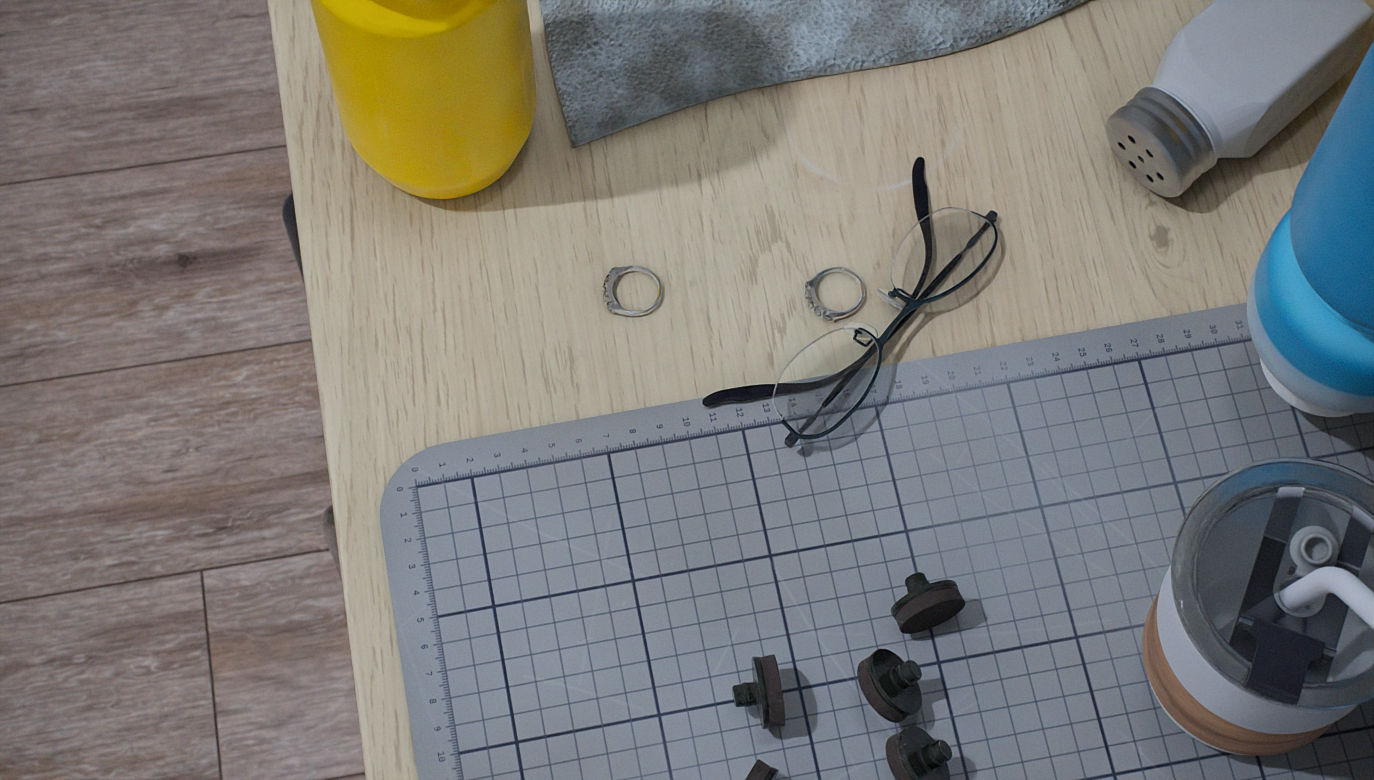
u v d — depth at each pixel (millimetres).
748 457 861
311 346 1878
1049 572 846
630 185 907
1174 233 903
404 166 867
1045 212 906
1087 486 859
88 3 1994
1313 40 880
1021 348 880
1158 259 899
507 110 854
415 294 887
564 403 871
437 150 853
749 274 893
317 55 926
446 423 867
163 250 1907
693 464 860
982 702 827
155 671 1774
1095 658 834
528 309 886
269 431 1849
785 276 893
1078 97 925
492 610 837
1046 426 868
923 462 862
